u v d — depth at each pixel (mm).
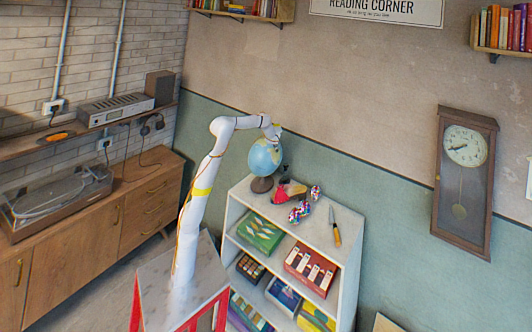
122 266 1826
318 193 1562
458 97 1313
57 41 1650
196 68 2359
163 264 1134
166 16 2287
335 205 1542
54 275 1411
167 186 1980
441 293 1265
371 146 1505
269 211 1449
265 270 1572
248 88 2022
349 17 1650
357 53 1605
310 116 1725
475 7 1316
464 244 1147
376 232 1444
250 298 1435
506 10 1091
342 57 1653
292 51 1850
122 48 1989
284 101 1841
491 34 1109
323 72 1710
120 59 1981
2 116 1461
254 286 1498
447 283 1257
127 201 1725
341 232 1358
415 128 1398
